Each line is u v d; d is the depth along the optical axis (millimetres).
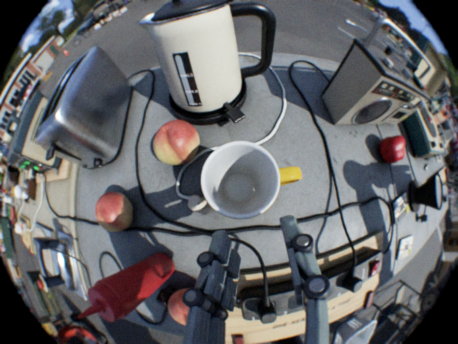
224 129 296
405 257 177
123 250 239
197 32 128
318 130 289
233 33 164
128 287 107
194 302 65
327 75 337
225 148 174
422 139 204
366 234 223
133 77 367
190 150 232
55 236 237
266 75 334
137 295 110
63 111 125
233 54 192
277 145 283
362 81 165
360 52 139
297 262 72
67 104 129
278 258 229
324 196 253
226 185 261
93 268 221
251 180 261
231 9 127
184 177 275
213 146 288
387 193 241
